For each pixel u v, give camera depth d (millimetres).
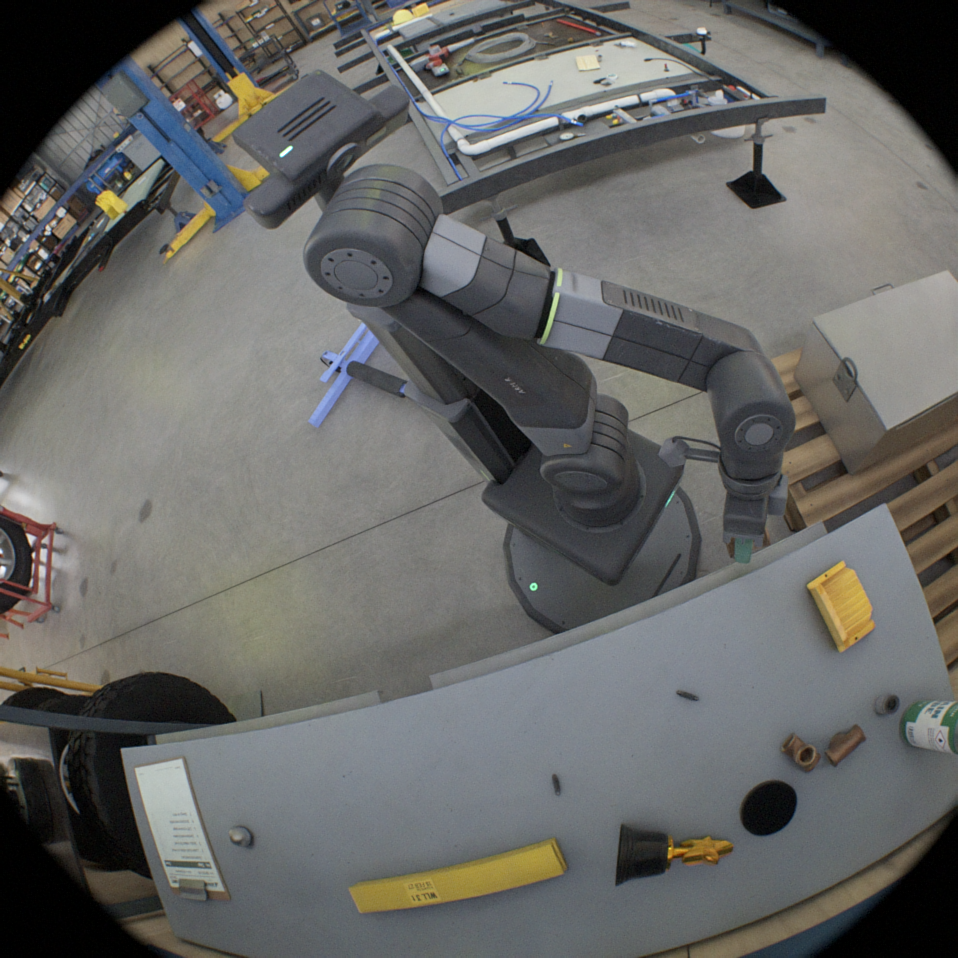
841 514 1355
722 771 529
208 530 2177
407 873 595
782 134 1976
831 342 1090
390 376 1955
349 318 2340
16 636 2716
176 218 3494
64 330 4413
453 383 683
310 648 1790
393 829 628
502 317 416
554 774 593
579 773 588
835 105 1958
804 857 436
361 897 566
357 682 1686
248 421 2329
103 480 2723
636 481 790
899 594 517
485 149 1754
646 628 630
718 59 2426
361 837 635
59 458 3177
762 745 523
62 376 3818
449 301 411
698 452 500
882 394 997
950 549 1048
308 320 2449
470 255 388
